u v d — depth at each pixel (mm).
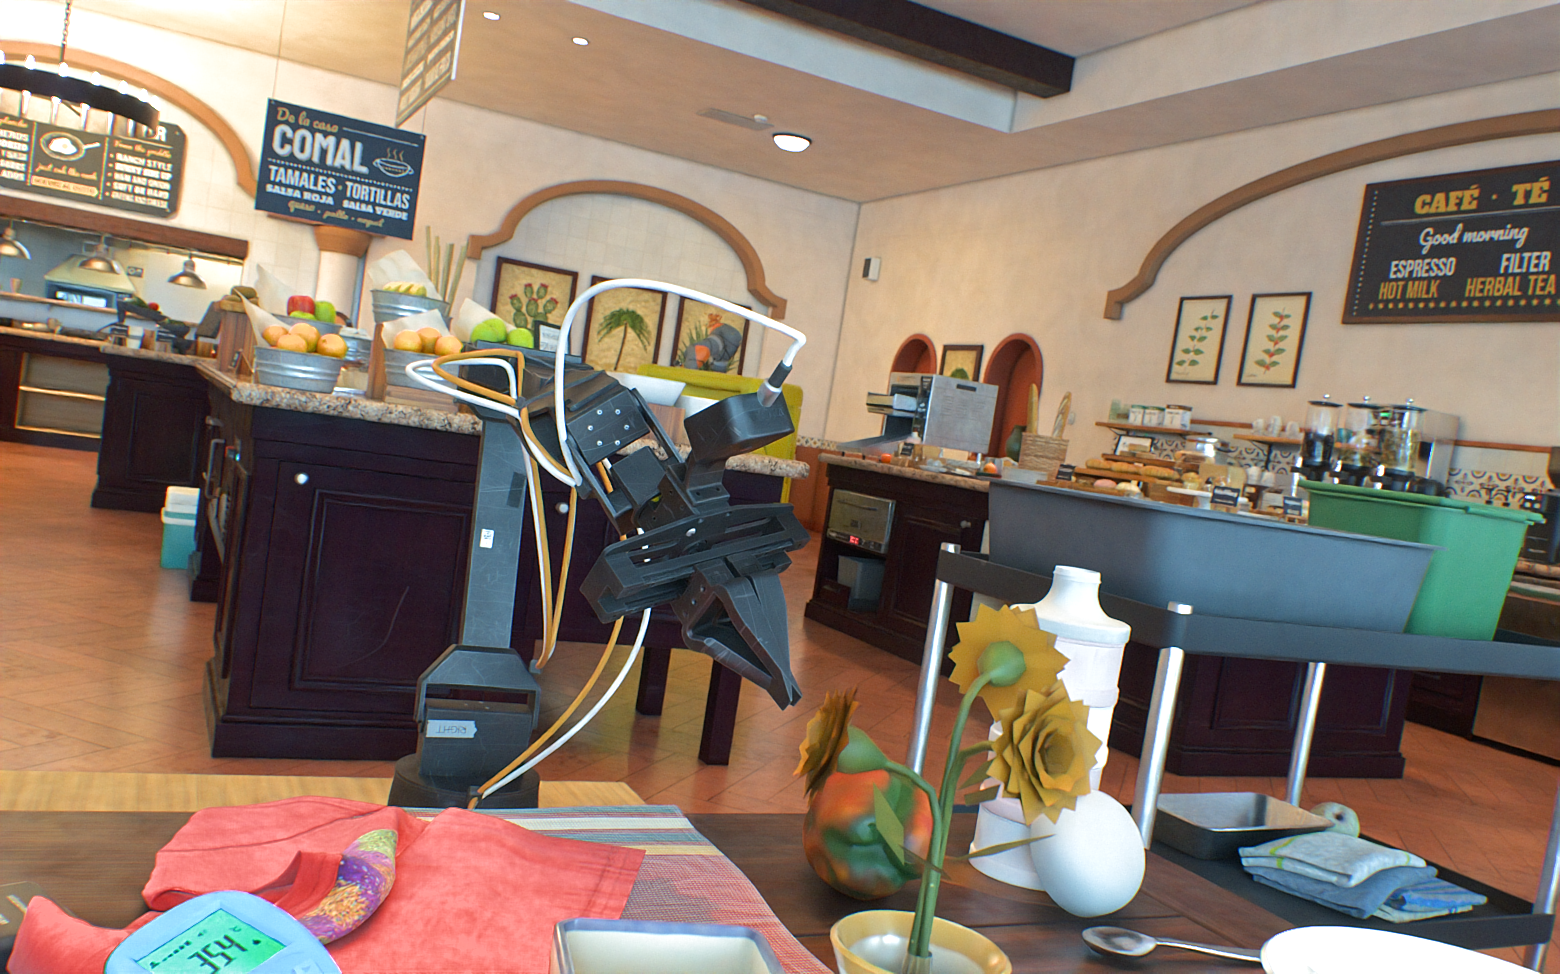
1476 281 7086
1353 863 1586
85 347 10117
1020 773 294
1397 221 7589
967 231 11728
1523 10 6122
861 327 13297
